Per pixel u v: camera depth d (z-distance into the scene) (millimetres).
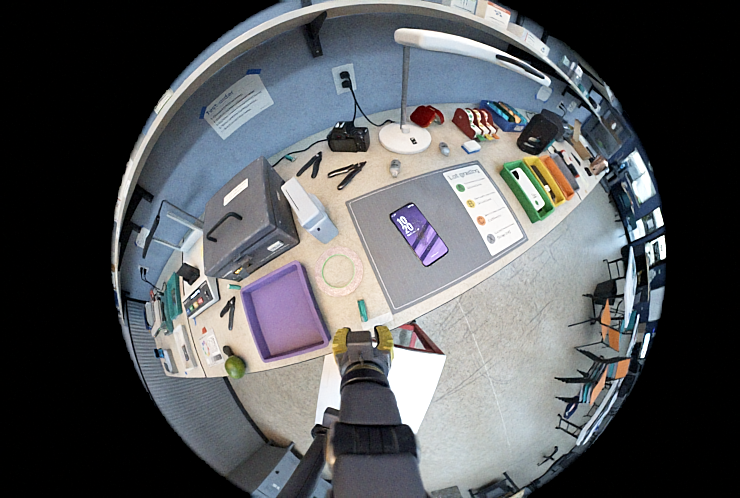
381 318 359
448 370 1104
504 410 950
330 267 385
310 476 90
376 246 392
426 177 434
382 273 378
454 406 1015
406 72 248
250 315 329
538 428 759
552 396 894
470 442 867
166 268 386
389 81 401
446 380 1083
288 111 365
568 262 1272
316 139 486
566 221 1390
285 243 356
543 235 399
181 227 393
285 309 359
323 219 313
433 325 1192
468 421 956
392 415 78
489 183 433
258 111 295
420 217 397
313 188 435
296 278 376
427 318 1205
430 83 441
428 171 442
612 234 1368
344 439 52
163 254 356
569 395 823
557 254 1296
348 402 85
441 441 905
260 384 1037
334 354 172
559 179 442
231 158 378
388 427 69
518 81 388
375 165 448
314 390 1062
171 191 233
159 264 351
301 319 354
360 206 415
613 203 1595
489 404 991
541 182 395
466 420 962
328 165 453
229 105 200
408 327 1000
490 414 956
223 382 905
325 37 155
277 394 1025
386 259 385
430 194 421
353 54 252
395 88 439
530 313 1178
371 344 137
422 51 280
